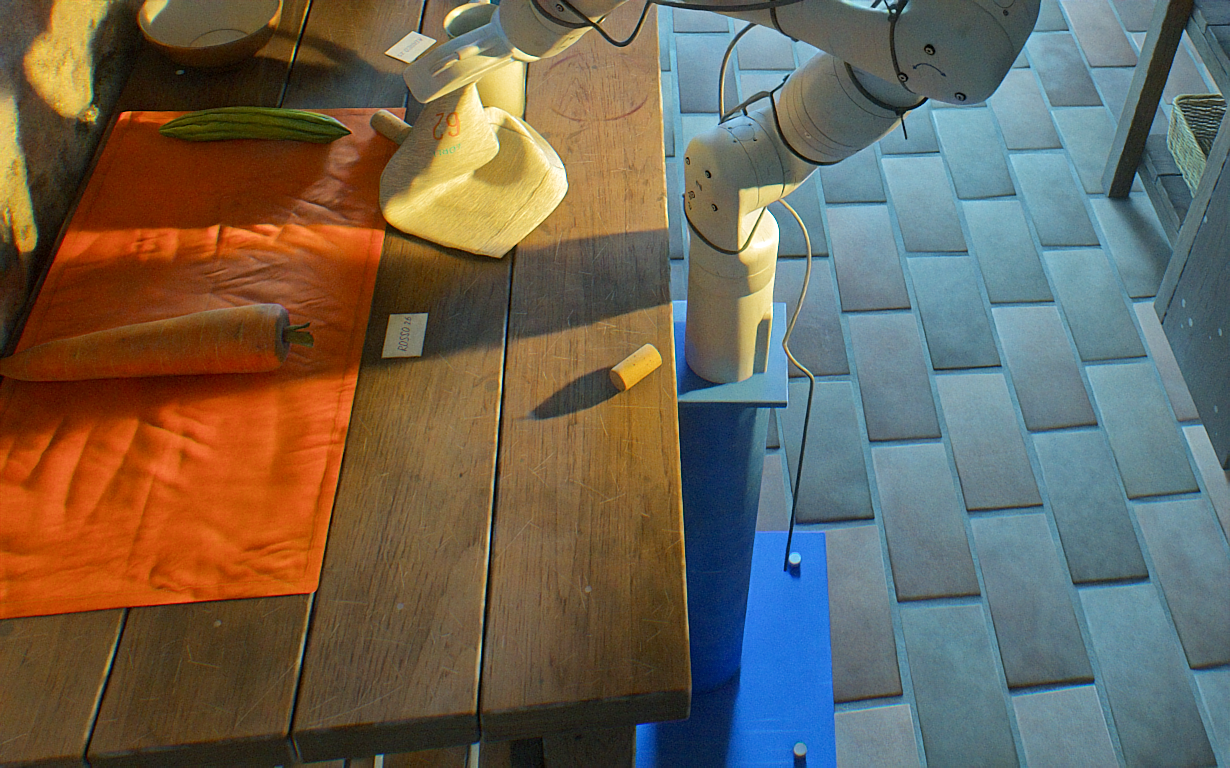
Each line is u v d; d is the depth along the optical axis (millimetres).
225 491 1076
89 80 1386
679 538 1093
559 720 987
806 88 1072
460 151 1308
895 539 2038
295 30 1558
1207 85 3086
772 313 1376
